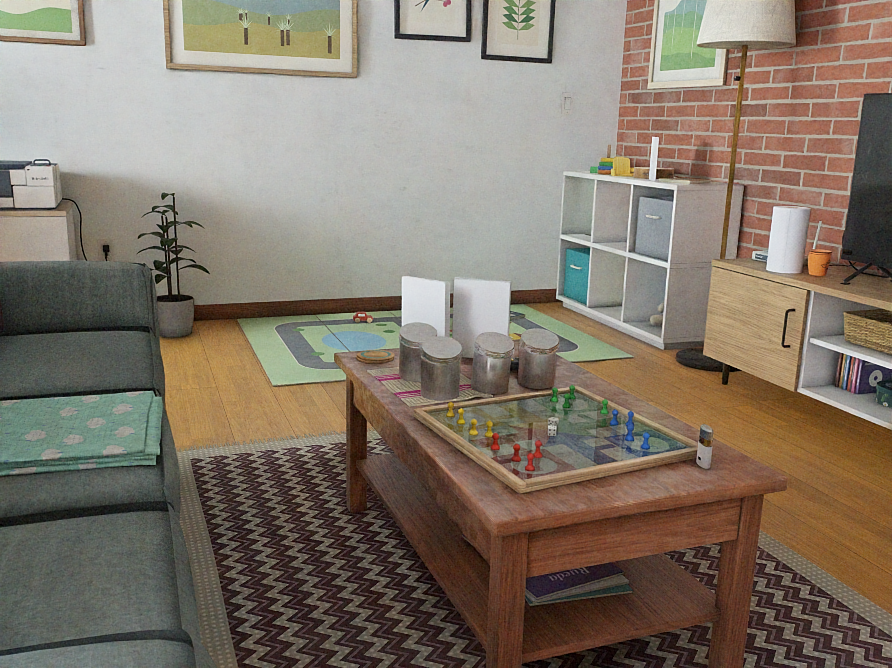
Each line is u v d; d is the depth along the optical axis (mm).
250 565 1929
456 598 1549
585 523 1348
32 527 1159
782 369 3011
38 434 1429
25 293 2191
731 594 1500
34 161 3594
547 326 4293
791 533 2159
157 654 645
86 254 4020
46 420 1496
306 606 1771
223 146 4118
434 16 4307
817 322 2915
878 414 2699
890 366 2613
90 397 1618
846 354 2929
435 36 4321
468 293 2097
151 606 976
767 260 3117
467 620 1496
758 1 3223
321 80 4203
